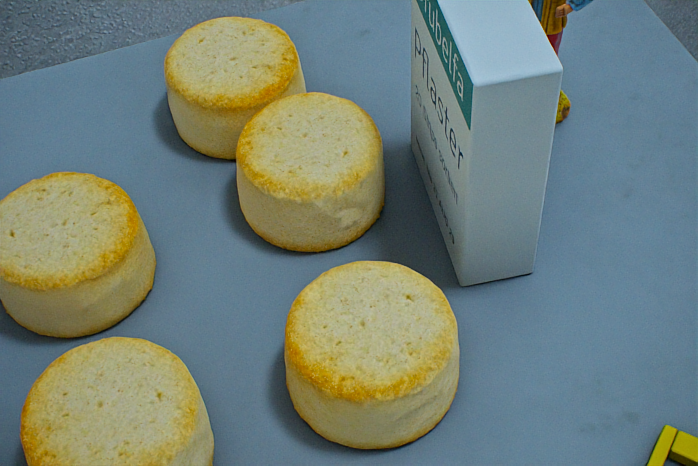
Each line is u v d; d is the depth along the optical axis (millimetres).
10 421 355
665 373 358
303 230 385
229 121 412
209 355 369
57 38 1023
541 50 317
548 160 341
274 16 487
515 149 333
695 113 437
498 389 356
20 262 357
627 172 417
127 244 364
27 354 372
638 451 339
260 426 350
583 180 415
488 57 315
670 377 356
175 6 1045
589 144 427
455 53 323
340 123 395
